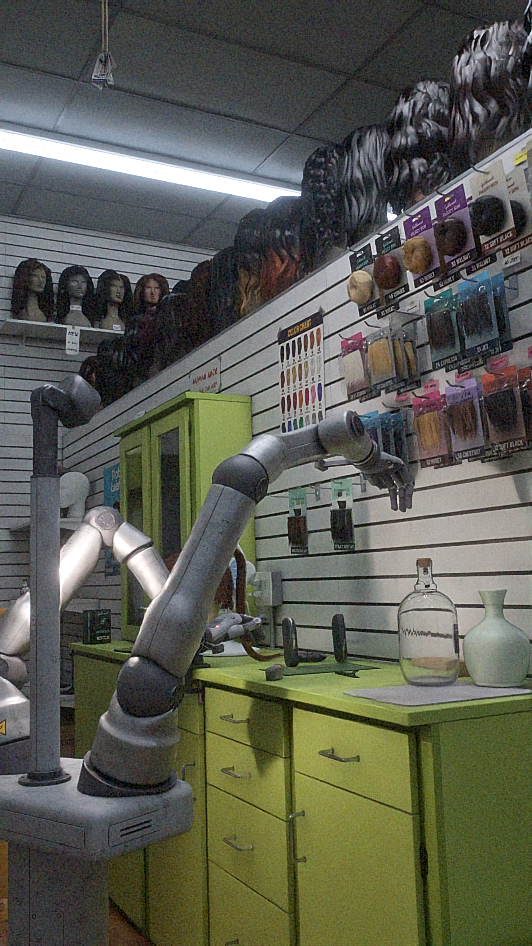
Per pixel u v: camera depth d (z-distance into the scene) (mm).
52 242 5827
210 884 2287
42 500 1509
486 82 2217
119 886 2962
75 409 1570
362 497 2495
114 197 5495
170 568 2346
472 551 2065
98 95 4360
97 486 4924
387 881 1584
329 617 2636
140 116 4561
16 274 5514
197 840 2373
